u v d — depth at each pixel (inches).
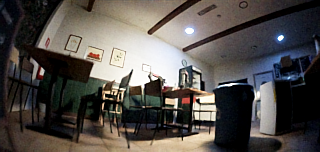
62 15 79.06
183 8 95.99
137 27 136.25
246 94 38.08
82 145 31.19
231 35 126.05
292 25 60.03
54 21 66.79
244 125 38.12
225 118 43.90
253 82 159.88
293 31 66.45
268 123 44.89
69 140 31.46
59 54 29.01
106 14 113.79
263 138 38.74
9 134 8.19
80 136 39.92
